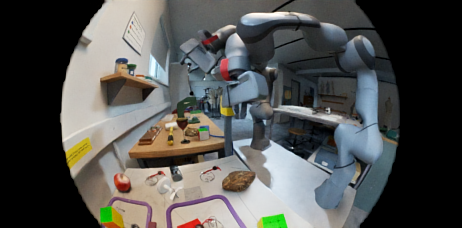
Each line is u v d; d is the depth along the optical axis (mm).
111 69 199
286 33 1333
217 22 1233
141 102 610
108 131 188
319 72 2678
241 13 991
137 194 159
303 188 334
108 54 141
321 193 225
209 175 337
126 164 300
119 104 313
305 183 362
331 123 706
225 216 171
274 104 3716
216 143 500
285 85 3566
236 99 275
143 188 195
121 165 253
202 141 514
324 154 850
